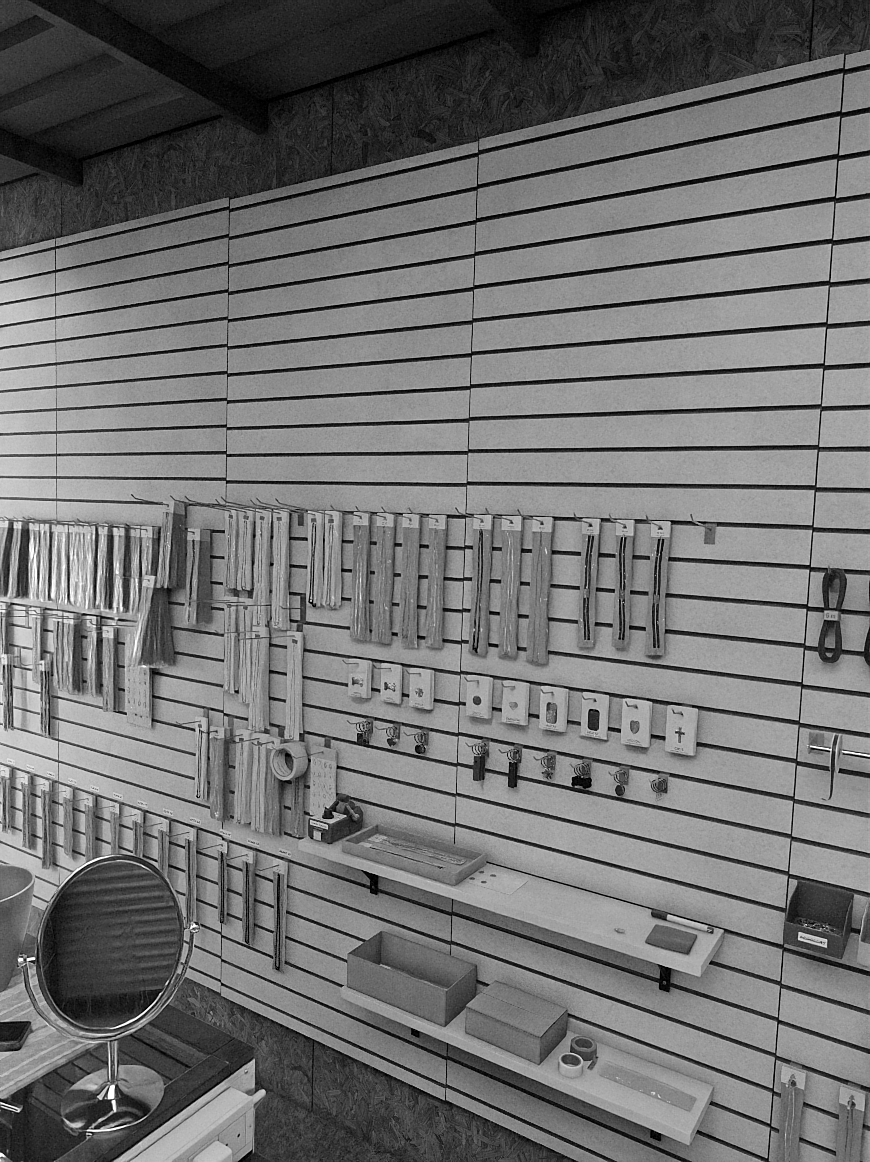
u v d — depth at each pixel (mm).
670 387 1826
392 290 2198
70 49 2181
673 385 1822
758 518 1744
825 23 1663
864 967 1682
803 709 1717
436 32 2052
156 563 2723
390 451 2229
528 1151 2167
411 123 2187
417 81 2170
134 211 2774
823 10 1664
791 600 1718
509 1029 1943
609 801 1953
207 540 2578
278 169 2435
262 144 2462
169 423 2680
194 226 2573
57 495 3014
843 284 1647
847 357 1639
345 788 2375
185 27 2098
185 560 2675
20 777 3162
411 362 2179
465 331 2089
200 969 2743
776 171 1689
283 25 2043
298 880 2490
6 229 3160
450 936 2211
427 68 2153
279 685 2488
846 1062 1709
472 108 2090
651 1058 1932
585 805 1986
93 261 2838
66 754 3070
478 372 2076
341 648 2355
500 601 2077
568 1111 2056
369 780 2327
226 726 2617
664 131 1803
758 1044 1801
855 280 1628
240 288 2485
